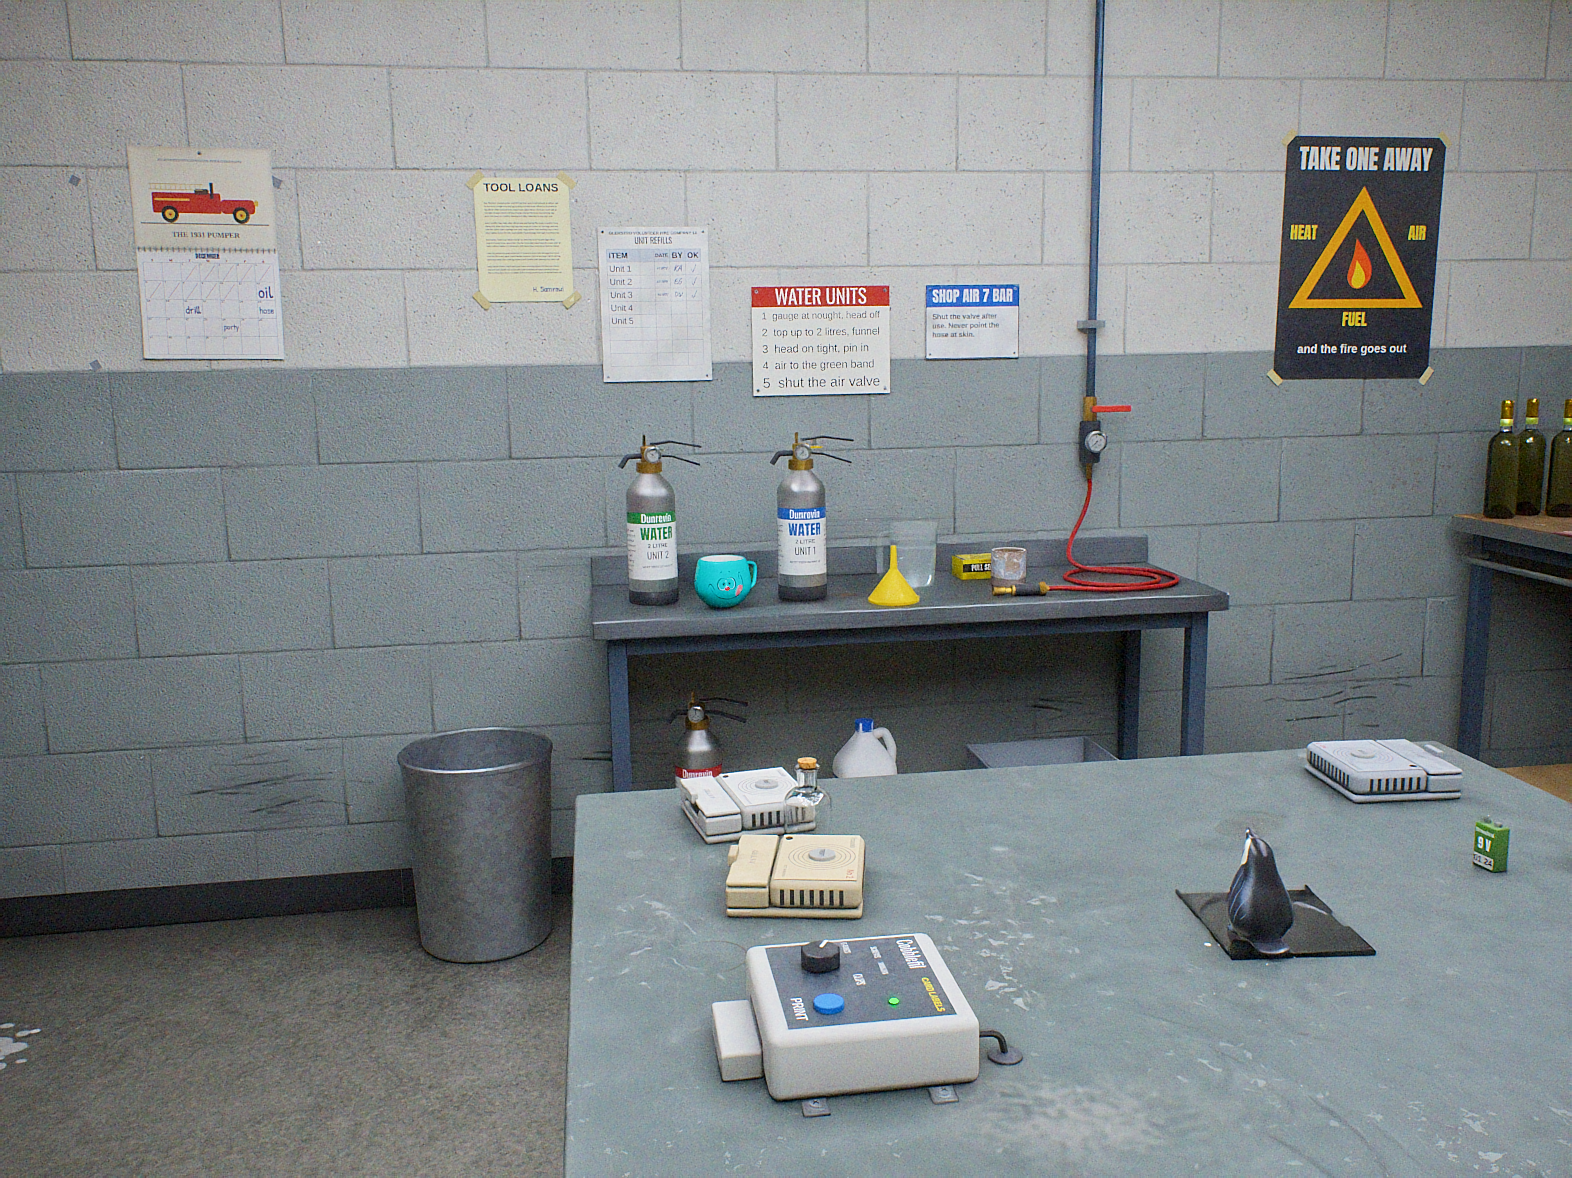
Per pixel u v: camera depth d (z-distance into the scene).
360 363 3.121
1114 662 3.541
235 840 3.273
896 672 3.452
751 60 3.134
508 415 3.195
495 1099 2.489
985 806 1.512
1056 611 2.978
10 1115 2.473
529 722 3.331
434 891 3.017
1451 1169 0.843
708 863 1.358
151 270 3.018
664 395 3.240
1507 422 3.408
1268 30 3.306
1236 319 3.423
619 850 1.398
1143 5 3.249
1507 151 3.454
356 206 3.061
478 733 3.259
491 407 3.184
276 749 3.248
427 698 3.282
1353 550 3.587
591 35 3.072
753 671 3.394
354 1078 2.571
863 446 3.335
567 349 3.187
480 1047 2.676
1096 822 1.456
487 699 3.305
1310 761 1.603
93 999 2.910
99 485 3.083
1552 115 3.455
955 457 3.379
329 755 3.270
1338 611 3.611
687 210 3.174
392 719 3.278
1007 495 3.414
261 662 3.207
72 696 3.156
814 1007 0.952
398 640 3.247
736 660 3.383
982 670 3.487
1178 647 3.559
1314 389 3.488
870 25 3.161
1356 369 3.493
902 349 3.307
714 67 3.124
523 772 2.997
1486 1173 0.839
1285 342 3.451
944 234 3.273
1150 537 3.492
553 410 3.206
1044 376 3.374
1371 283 3.458
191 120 2.979
